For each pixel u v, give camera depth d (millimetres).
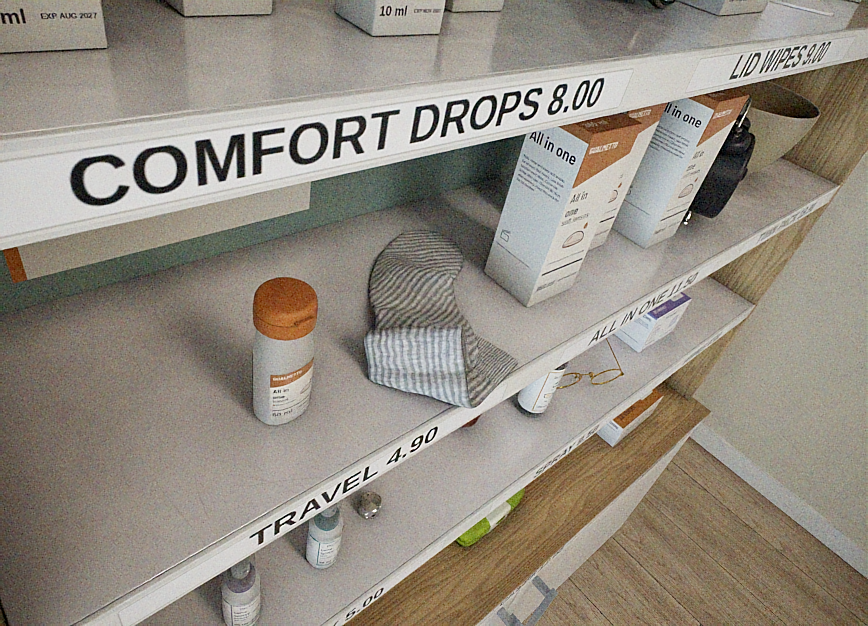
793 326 1682
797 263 1622
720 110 589
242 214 530
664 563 1655
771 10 540
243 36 237
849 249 1519
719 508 1835
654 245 699
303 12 276
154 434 386
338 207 605
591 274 626
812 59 509
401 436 421
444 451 735
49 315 447
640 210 675
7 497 338
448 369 448
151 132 171
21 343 423
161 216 478
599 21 376
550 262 535
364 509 639
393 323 495
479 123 266
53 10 187
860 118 914
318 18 273
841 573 1735
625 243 690
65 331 438
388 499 671
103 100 174
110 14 229
